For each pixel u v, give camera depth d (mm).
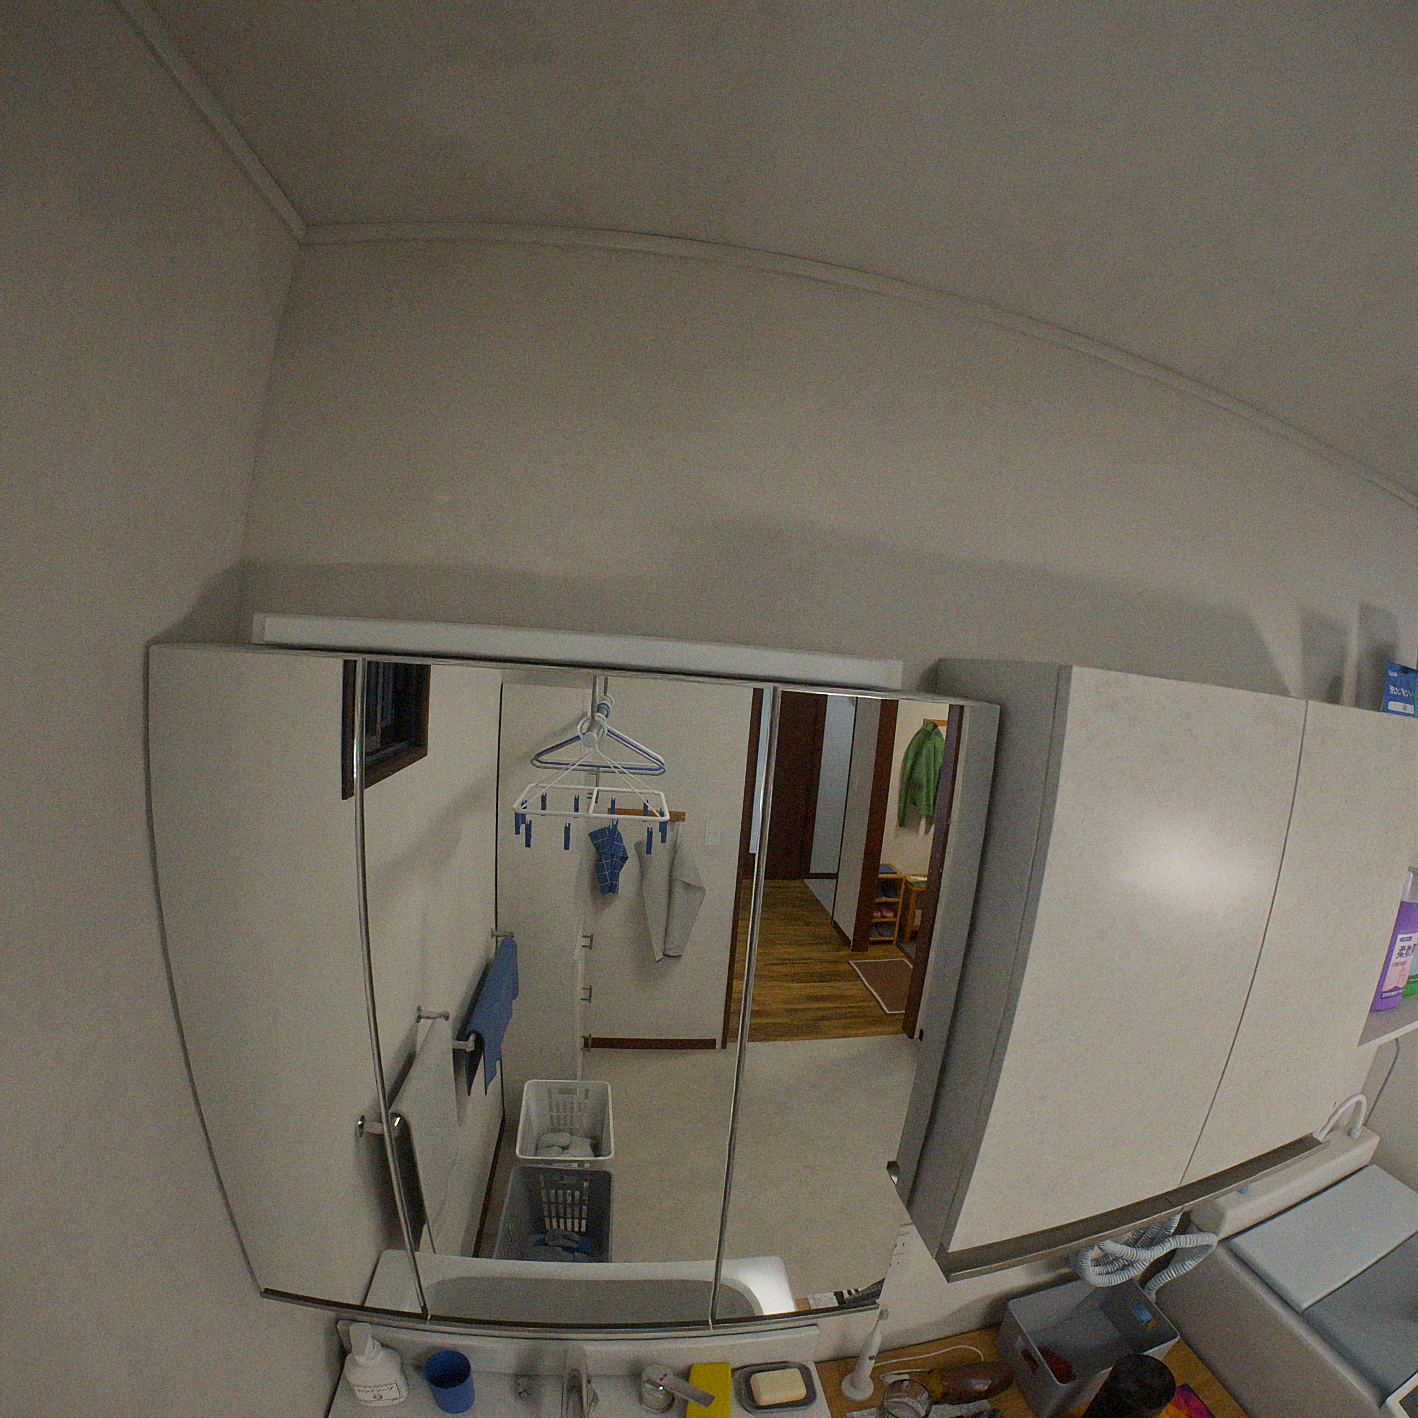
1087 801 505
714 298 639
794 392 665
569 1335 744
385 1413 592
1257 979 577
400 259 574
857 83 376
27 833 309
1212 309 573
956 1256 564
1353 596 851
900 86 373
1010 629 736
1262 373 670
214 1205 473
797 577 687
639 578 660
